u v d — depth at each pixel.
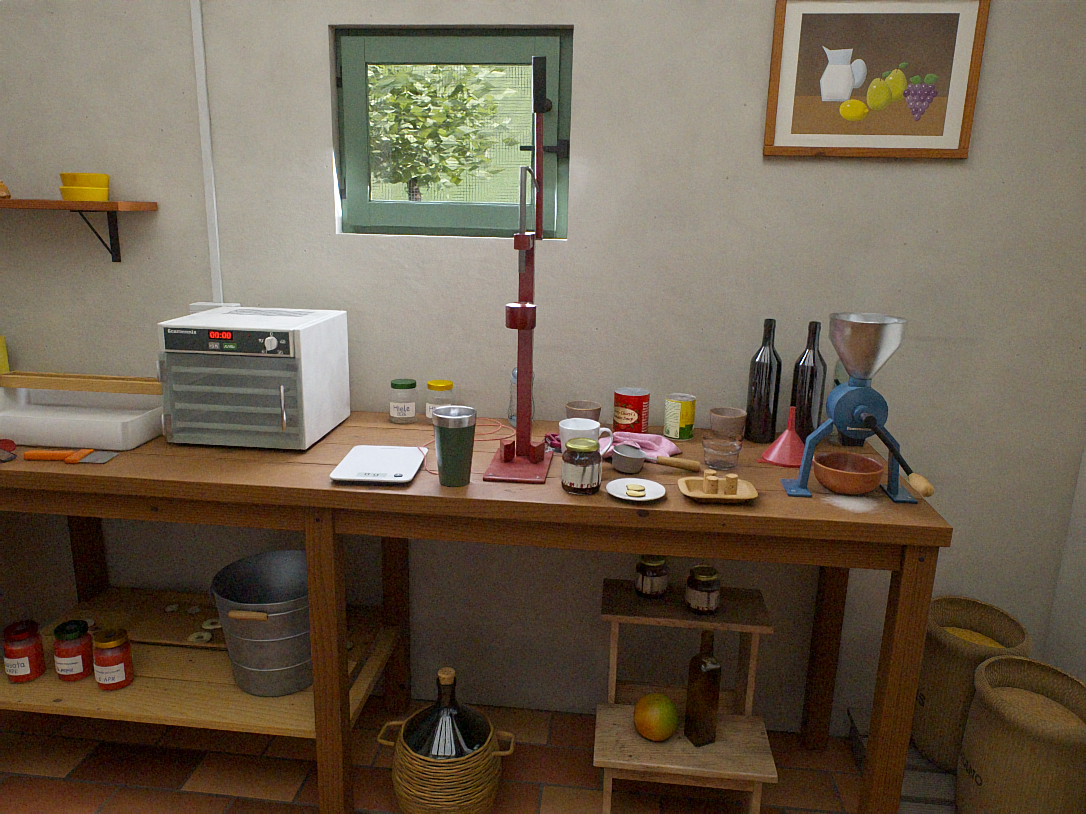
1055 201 1.860
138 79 2.028
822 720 2.167
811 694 2.153
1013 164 1.851
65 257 2.165
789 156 1.901
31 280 2.193
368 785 2.024
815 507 1.550
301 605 1.820
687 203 1.952
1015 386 1.970
